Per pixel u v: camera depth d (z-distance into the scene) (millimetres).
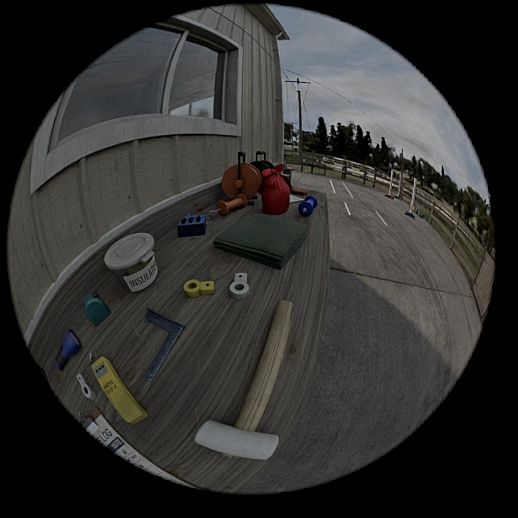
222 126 837
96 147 248
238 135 1038
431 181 40621
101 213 379
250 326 317
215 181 954
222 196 999
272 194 731
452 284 1058
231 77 736
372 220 3149
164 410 140
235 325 319
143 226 524
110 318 283
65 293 211
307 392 190
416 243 2345
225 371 233
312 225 702
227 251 532
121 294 357
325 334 1134
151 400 150
